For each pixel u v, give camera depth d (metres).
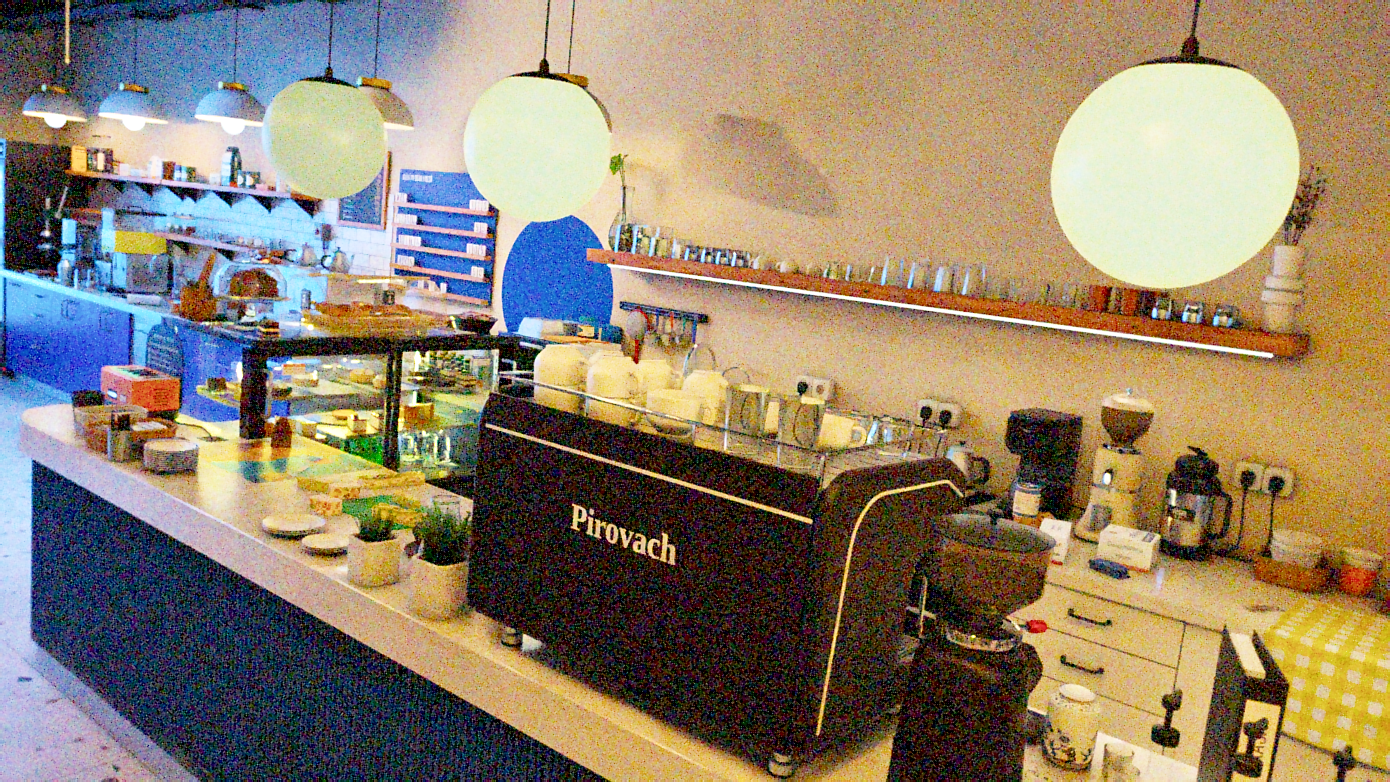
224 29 7.406
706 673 1.747
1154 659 2.934
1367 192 3.162
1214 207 1.414
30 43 9.153
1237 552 3.428
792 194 4.464
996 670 1.499
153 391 3.755
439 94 5.928
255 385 3.668
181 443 3.239
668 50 4.855
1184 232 1.438
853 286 4.028
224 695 2.880
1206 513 3.307
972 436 4.003
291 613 2.625
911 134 4.101
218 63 7.483
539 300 5.491
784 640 1.643
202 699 2.957
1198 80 1.433
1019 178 3.837
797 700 1.631
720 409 1.998
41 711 3.487
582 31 5.197
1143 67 1.500
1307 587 3.105
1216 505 3.323
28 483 5.958
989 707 1.492
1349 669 2.611
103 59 8.677
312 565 2.495
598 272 5.210
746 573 1.684
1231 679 1.686
